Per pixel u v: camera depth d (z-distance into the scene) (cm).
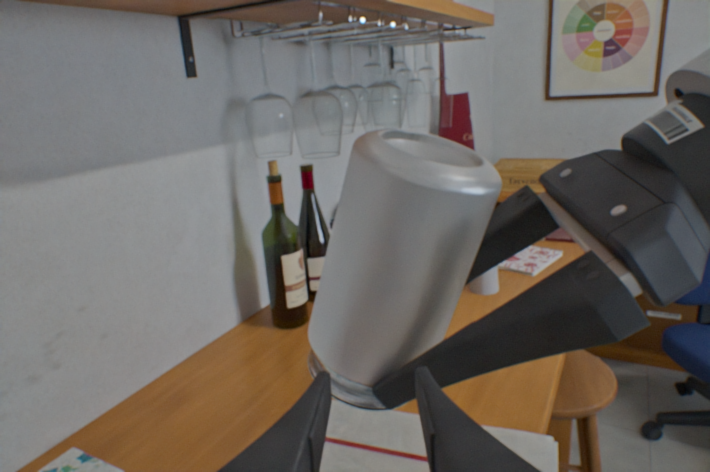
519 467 11.2
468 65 226.2
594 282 17.6
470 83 231.2
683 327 184.7
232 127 96.0
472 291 108.3
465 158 22.8
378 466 60.4
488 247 27.2
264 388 79.3
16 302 63.7
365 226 20.3
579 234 21.9
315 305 24.3
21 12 61.5
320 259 106.1
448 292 21.4
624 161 22.3
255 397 77.2
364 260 20.7
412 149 23.1
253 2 74.3
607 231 18.8
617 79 238.6
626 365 236.5
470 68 229.3
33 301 65.6
